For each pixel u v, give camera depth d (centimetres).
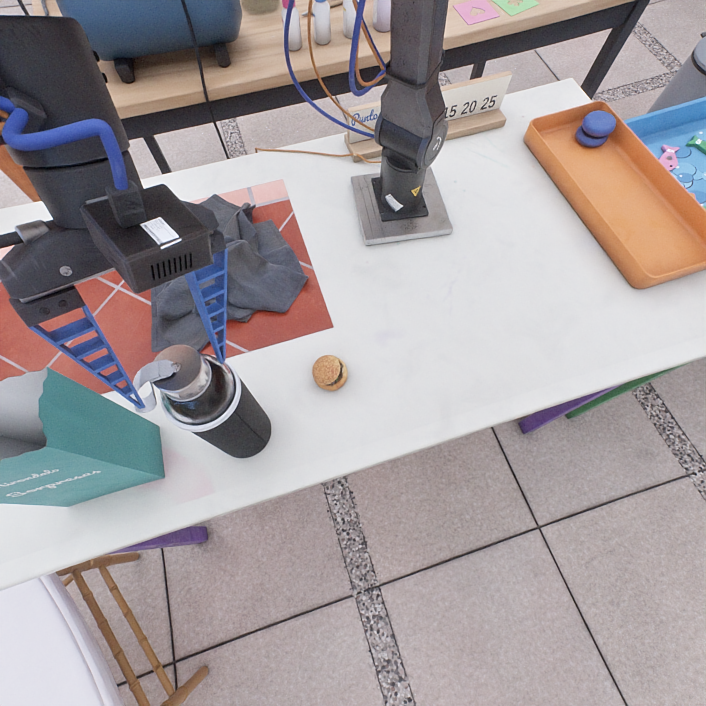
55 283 22.1
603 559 111.6
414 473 121.3
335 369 50.8
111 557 99.2
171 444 51.3
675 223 64.2
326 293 60.1
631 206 65.8
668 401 129.3
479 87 68.6
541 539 113.6
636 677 101.5
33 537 47.1
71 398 35.5
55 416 33.3
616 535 113.9
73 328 25.3
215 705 99.7
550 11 81.1
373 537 114.3
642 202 66.1
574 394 53.4
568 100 76.7
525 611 106.7
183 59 76.5
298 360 55.8
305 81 80.4
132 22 66.2
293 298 59.4
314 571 111.0
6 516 48.1
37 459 31.9
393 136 52.7
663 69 194.2
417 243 63.6
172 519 47.7
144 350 56.5
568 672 101.7
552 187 68.1
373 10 77.4
